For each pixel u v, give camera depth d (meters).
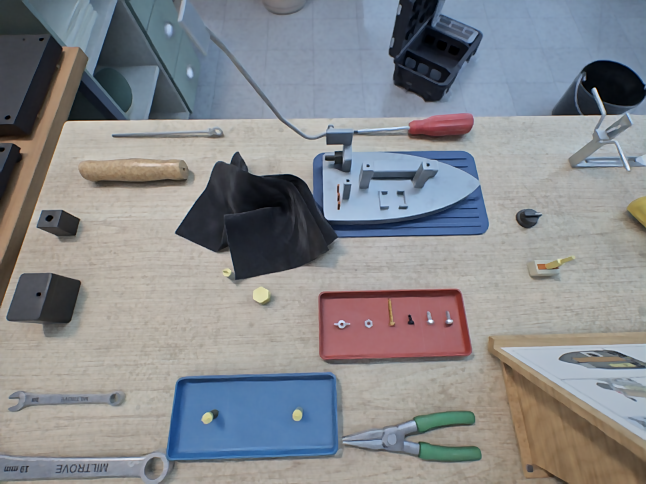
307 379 0.322
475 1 1.870
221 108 1.553
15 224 0.536
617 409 0.208
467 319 0.348
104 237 0.378
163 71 1.207
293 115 1.543
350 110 1.559
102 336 0.337
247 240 0.371
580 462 0.240
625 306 0.356
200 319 0.345
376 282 0.362
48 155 0.604
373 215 0.368
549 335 0.329
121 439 0.303
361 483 0.293
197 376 0.311
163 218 0.388
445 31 1.591
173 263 0.367
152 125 0.438
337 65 1.668
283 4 1.736
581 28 1.797
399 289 0.360
